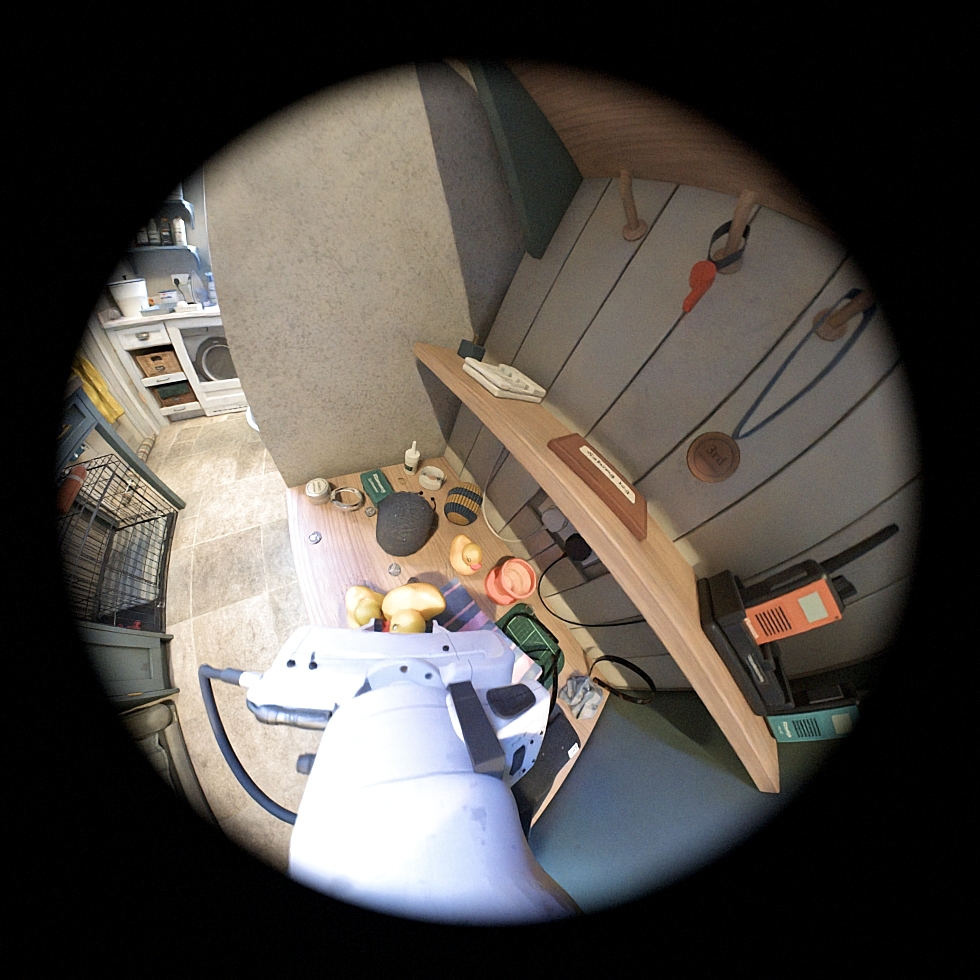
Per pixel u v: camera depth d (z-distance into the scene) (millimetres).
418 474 488
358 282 162
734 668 77
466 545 346
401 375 317
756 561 120
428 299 232
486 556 419
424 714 55
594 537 138
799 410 71
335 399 271
